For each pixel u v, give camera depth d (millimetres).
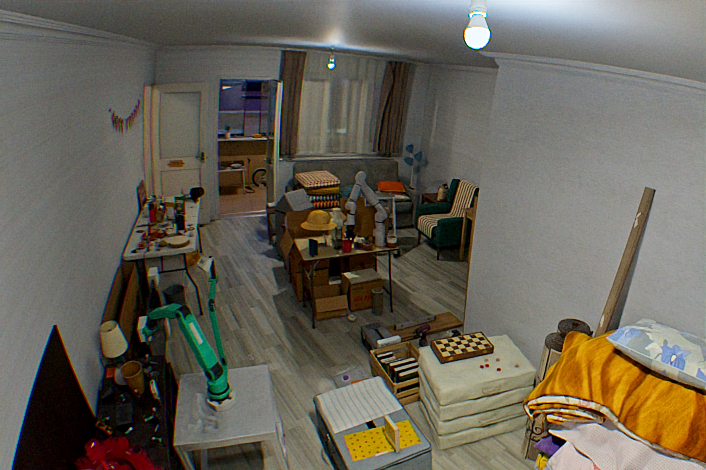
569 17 1117
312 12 1453
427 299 4452
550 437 2079
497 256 3167
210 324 2963
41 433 575
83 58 1187
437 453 2561
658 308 2500
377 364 2967
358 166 5910
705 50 1161
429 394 2617
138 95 2758
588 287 2754
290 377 2778
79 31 964
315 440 2327
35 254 802
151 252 2459
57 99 943
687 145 2229
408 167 7116
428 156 6933
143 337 1837
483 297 3339
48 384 736
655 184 2375
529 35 1632
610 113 2447
